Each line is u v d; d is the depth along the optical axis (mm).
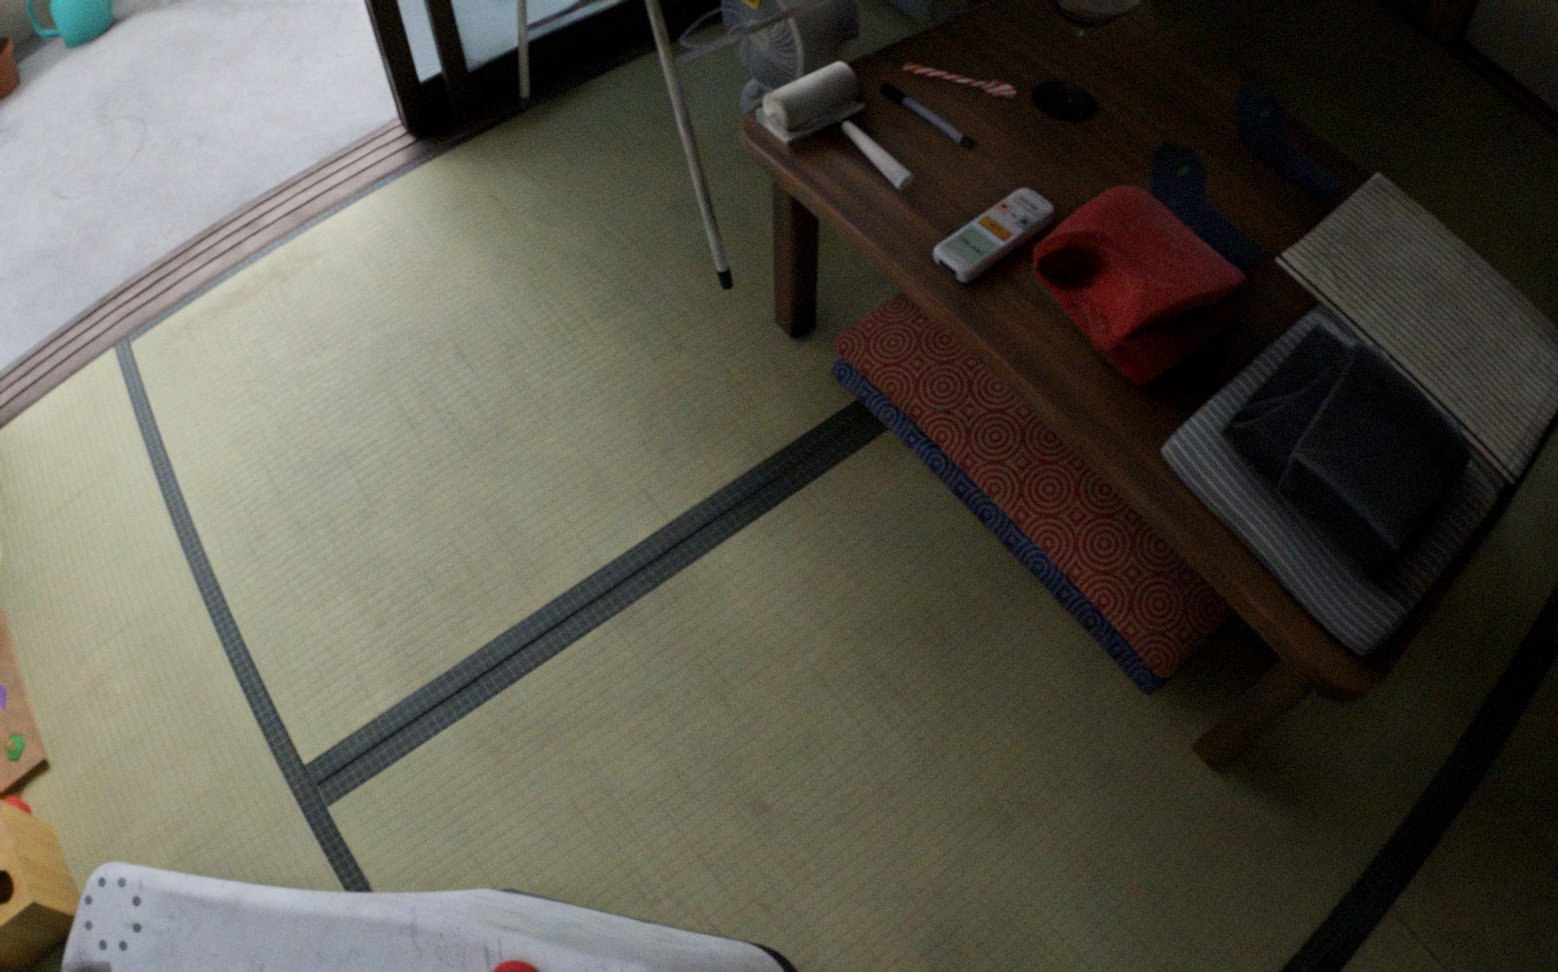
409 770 1091
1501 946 935
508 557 1239
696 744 1116
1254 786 1075
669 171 1602
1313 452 825
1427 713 1110
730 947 845
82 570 1214
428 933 652
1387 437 838
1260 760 1092
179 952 625
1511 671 1132
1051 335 974
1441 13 1898
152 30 1962
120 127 1756
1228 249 1036
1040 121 1148
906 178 1066
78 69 1907
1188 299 902
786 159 1105
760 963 844
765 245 1512
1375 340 964
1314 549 820
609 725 1127
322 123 1706
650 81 1732
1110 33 1258
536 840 1053
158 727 1100
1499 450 888
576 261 1498
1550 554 1225
